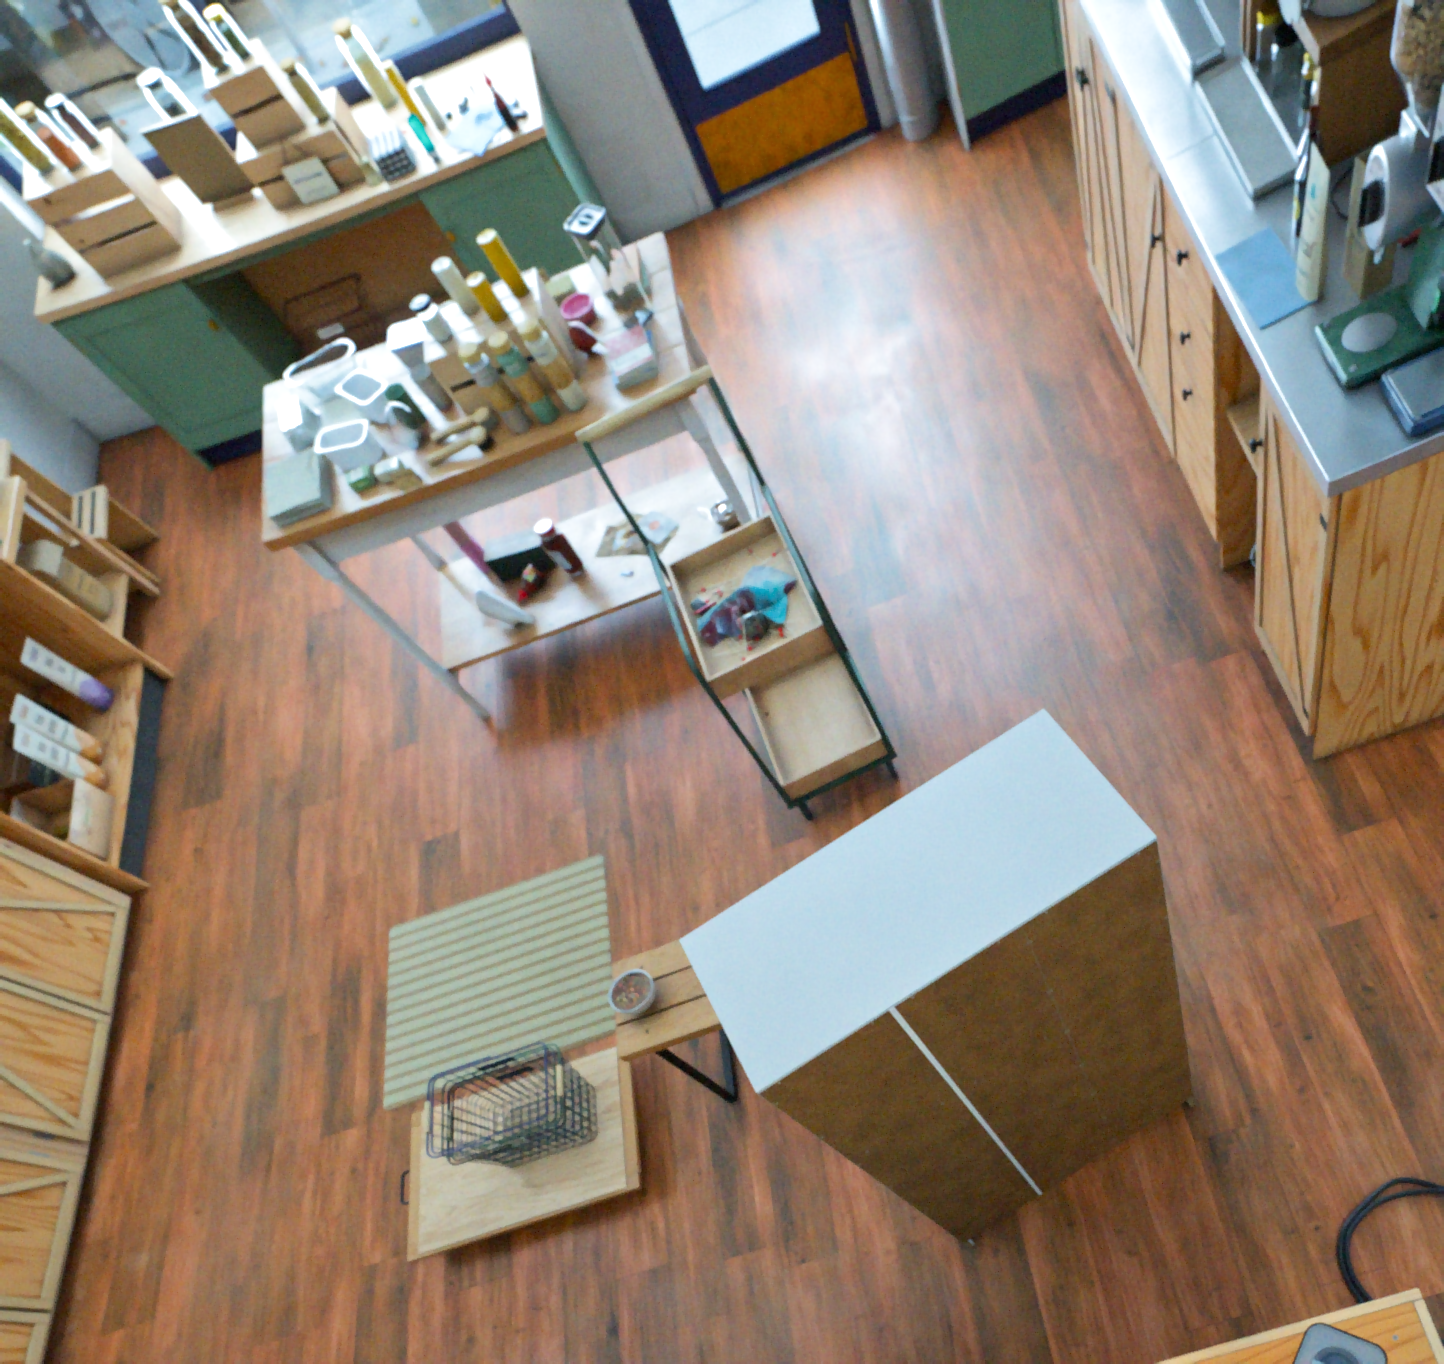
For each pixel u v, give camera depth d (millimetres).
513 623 3620
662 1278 2741
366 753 3883
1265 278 2317
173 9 3852
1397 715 2795
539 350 2846
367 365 3305
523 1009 3214
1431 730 2835
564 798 3553
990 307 4025
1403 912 2643
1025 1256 2527
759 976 1512
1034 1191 2454
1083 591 3352
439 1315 2861
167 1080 3450
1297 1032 2585
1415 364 2064
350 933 3535
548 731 3705
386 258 4642
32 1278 3094
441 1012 3290
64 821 3901
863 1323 2559
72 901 3581
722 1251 2730
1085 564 3397
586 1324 2742
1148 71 2696
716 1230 2759
